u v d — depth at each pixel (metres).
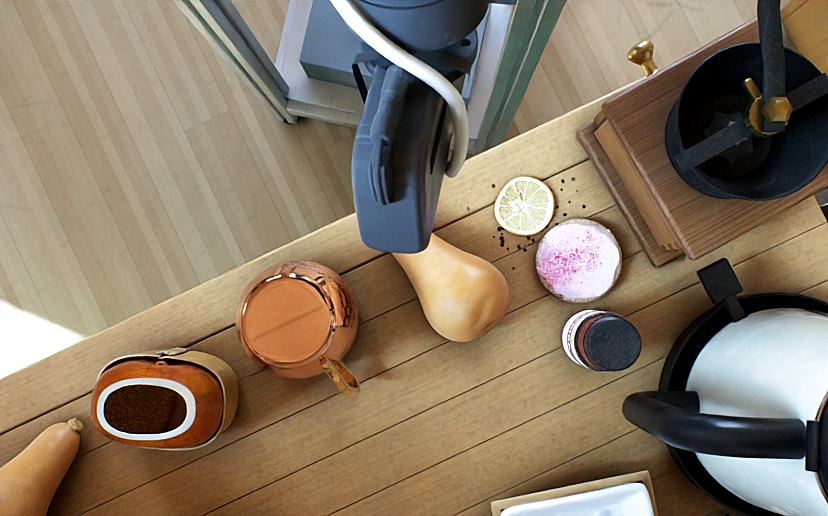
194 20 1.011
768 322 0.604
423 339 0.684
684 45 1.598
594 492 0.630
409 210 0.415
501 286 0.632
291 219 1.593
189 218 1.595
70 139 1.604
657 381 0.681
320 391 0.683
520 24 0.773
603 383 0.681
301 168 1.597
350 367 0.684
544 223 0.682
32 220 1.598
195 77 1.606
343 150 1.597
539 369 0.682
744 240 0.684
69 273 1.594
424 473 0.680
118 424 0.645
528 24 0.788
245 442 0.683
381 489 0.680
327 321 0.590
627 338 0.583
